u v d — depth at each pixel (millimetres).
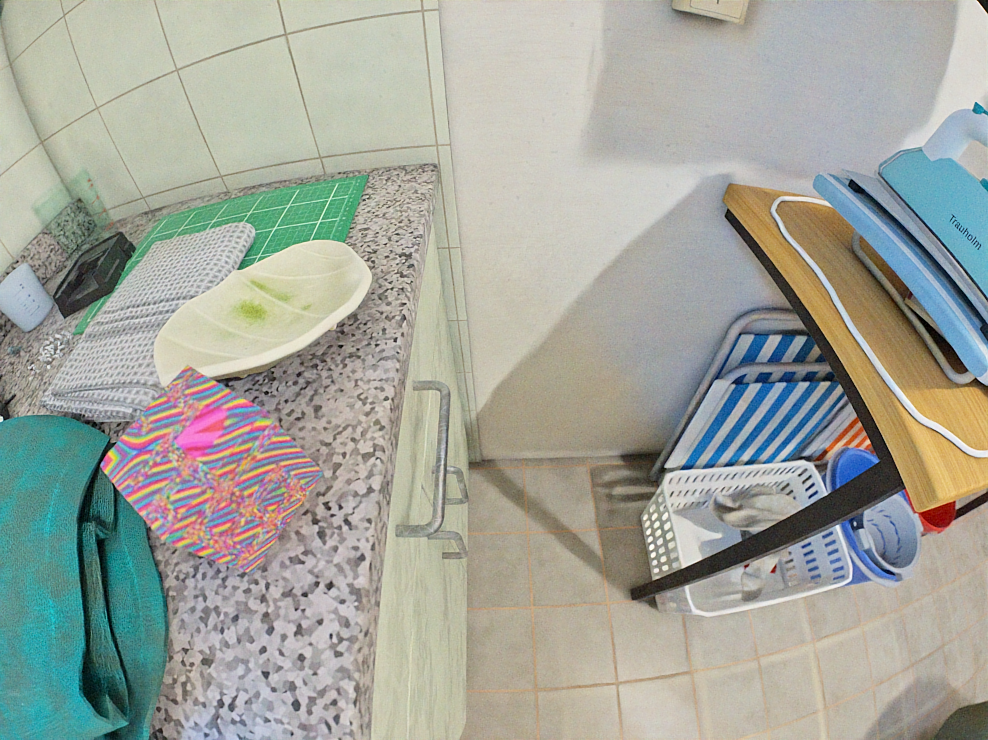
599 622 872
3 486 116
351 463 199
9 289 295
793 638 789
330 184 403
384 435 210
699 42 309
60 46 210
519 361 767
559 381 825
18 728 58
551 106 384
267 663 140
